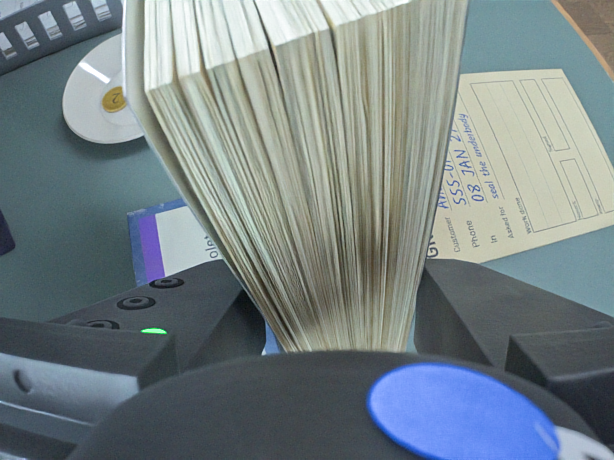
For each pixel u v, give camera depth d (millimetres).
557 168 311
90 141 308
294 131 55
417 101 60
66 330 54
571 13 1459
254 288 87
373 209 78
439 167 78
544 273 283
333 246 82
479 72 344
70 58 340
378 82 53
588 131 327
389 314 129
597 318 73
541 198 301
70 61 338
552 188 305
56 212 287
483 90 334
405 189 77
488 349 64
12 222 282
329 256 84
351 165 65
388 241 90
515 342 51
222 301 89
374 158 66
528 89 339
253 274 81
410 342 265
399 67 53
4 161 301
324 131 56
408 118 62
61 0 293
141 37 59
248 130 53
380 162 67
